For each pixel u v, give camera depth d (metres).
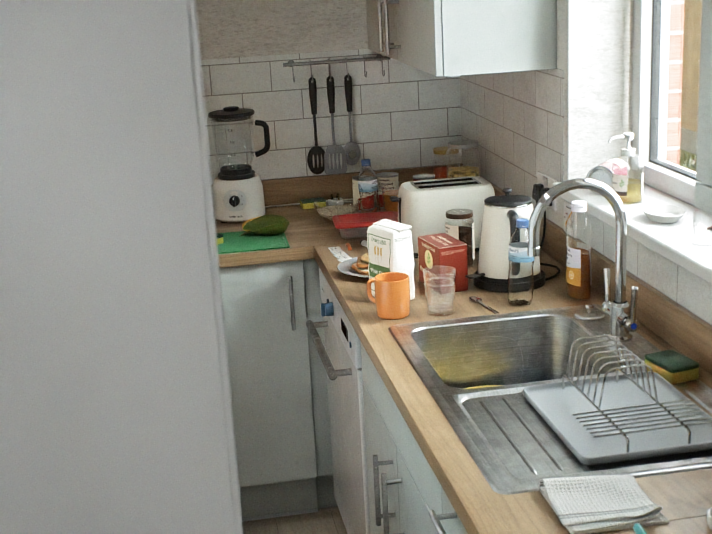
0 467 0.912
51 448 0.916
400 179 3.920
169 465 0.939
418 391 2.190
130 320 0.899
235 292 3.322
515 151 3.338
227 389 0.937
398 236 2.679
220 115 3.545
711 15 1.431
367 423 2.748
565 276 2.885
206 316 0.910
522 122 3.246
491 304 2.693
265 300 3.345
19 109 0.840
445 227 2.997
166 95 0.857
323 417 3.502
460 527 1.861
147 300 0.898
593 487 1.742
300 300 3.364
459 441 1.961
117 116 0.855
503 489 1.772
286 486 3.593
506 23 2.870
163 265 0.892
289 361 3.411
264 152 3.636
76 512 0.935
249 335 3.366
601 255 2.728
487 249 2.788
